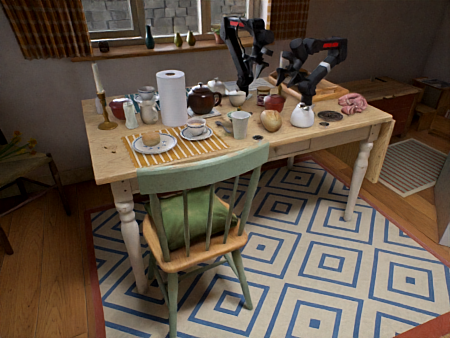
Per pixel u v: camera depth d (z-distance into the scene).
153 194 0.979
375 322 1.542
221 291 1.669
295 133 1.515
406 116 3.045
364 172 1.920
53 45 1.902
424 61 3.442
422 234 2.054
